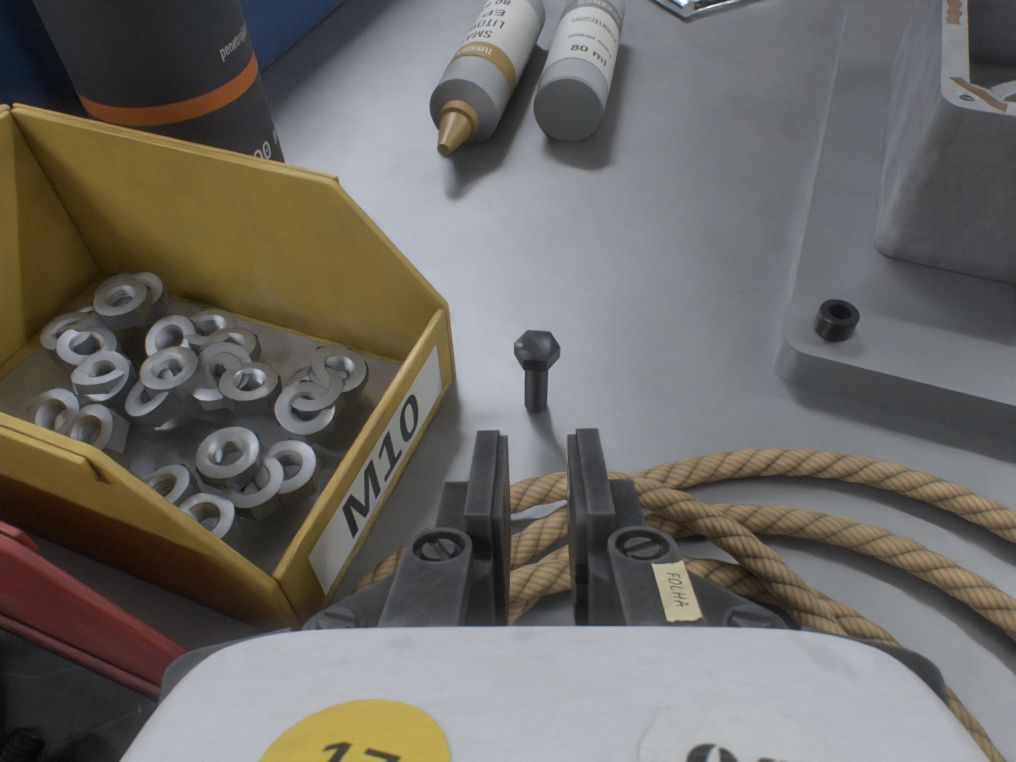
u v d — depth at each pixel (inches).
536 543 8.42
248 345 9.67
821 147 12.78
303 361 10.38
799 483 9.18
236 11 10.44
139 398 9.30
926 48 11.21
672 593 4.53
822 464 8.98
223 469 8.20
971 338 9.82
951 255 10.50
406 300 9.47
